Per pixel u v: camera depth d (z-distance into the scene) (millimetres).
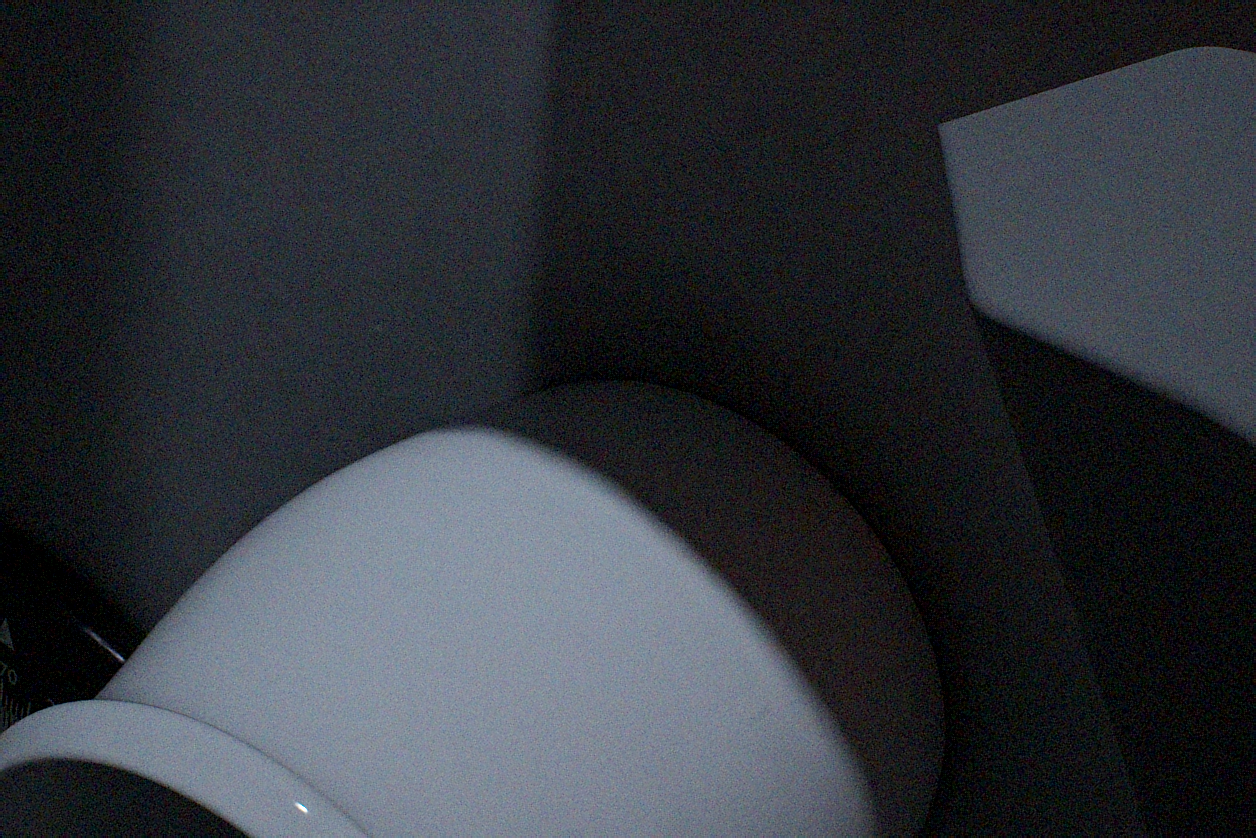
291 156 385
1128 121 108
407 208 376
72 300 425
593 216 358
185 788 287
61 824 334
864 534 349
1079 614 102
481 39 357
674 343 360
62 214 418
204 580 332
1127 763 106
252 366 407
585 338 368
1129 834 350
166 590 441
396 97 369
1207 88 109
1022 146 110
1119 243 95
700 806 309
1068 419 92
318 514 330
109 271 417
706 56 338
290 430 408
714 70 338
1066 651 344
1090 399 89
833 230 338
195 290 407
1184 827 103
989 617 349
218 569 332
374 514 325
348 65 372
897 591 349
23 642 459
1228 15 296
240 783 286
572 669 308
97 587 451
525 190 363
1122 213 98
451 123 366
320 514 329
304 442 408
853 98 328
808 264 342
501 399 381
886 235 334
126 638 446
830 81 329
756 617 324
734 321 352
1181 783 100
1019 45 312
